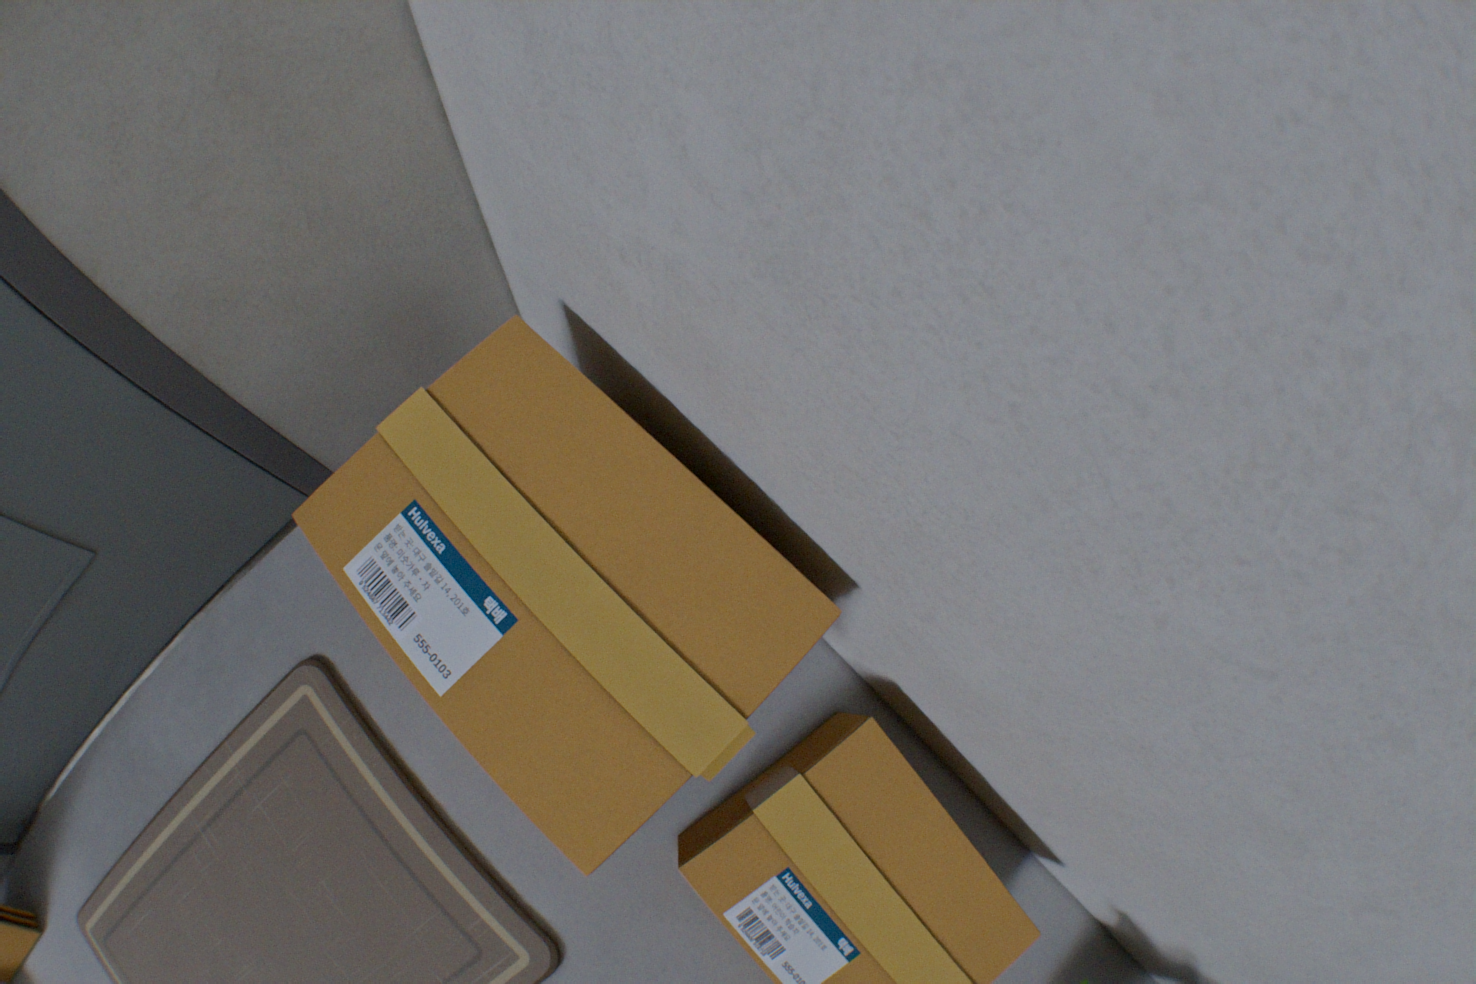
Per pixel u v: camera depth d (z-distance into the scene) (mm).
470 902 469
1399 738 80
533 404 423
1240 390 103
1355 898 101
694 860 407
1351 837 107
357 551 385
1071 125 99
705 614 374
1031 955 446
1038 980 434
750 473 418
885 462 265
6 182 155
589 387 428
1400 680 79
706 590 379
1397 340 57
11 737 361
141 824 469
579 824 329
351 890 465
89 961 373
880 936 381
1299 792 135
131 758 496
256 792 492
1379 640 86
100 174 212
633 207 282
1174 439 129
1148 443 138
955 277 160
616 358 479
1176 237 96
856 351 226
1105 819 303
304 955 433
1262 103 59
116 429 339
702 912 478
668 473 406
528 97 276
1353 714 101
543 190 351
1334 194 56
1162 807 235
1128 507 158
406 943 449
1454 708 54
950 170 135
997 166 123
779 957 378
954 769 510
